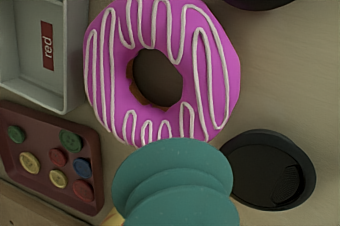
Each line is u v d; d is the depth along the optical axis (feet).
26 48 0.665
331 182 0.488
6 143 0.894
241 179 0.496
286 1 0.346
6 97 0.813
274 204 0.491
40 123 0.775
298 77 0.433
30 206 0.960
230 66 0.382
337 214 0.511
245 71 0.466
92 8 0.543
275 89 0.458
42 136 0.800
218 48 0.368
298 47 0.414
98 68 0.465
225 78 0.383
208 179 0.172
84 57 0.469
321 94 0.430
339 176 0.477
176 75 0.528
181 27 0.364
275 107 0.471
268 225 0.595
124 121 0.493
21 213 0.990
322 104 0.436
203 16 0.371
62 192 0.887
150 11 0.380
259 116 0.491
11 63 0.677
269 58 0.440
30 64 0.685
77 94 0.619
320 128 0.454
